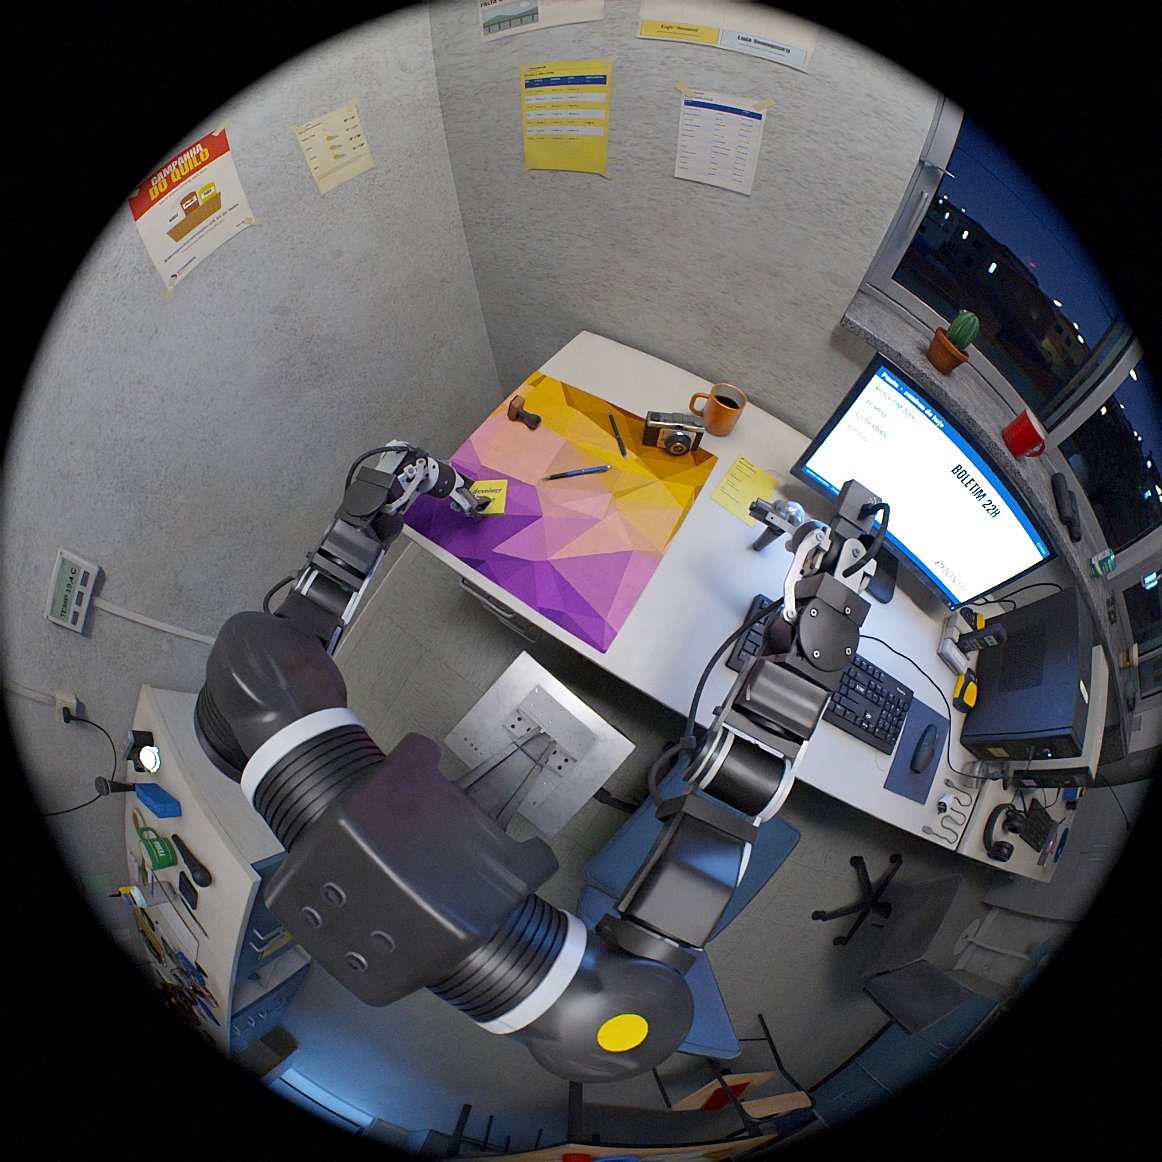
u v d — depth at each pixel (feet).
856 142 0.472
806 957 2.895
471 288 2.870
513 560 2.136
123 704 1.121
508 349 3.633
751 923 3.244
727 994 2.774
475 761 2.628
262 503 2.218
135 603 1.229
